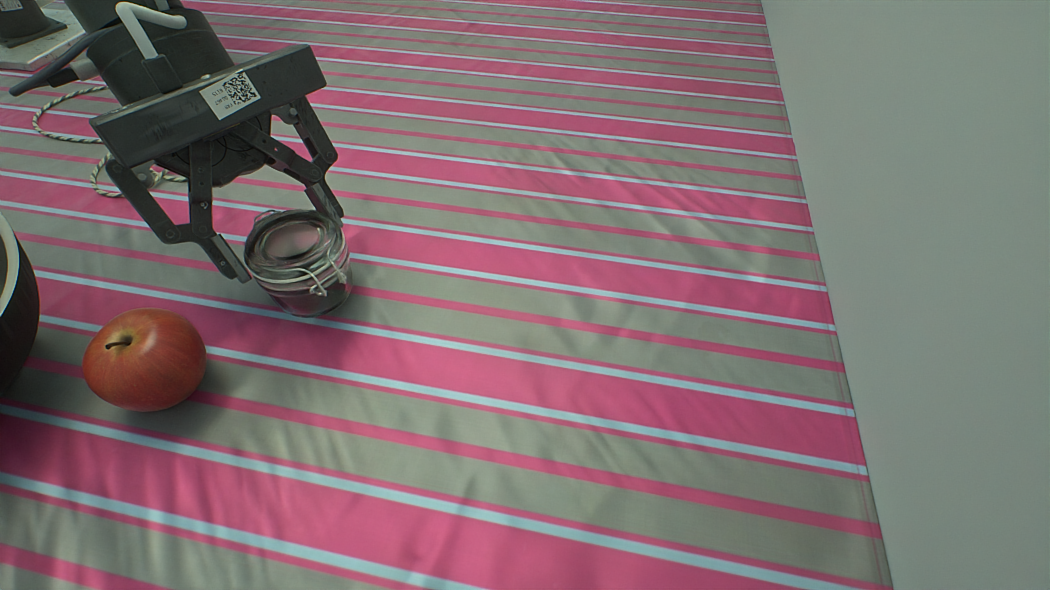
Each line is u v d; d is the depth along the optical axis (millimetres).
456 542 297
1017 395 219
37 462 329
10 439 339
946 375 265
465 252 452
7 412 352
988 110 263
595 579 284
